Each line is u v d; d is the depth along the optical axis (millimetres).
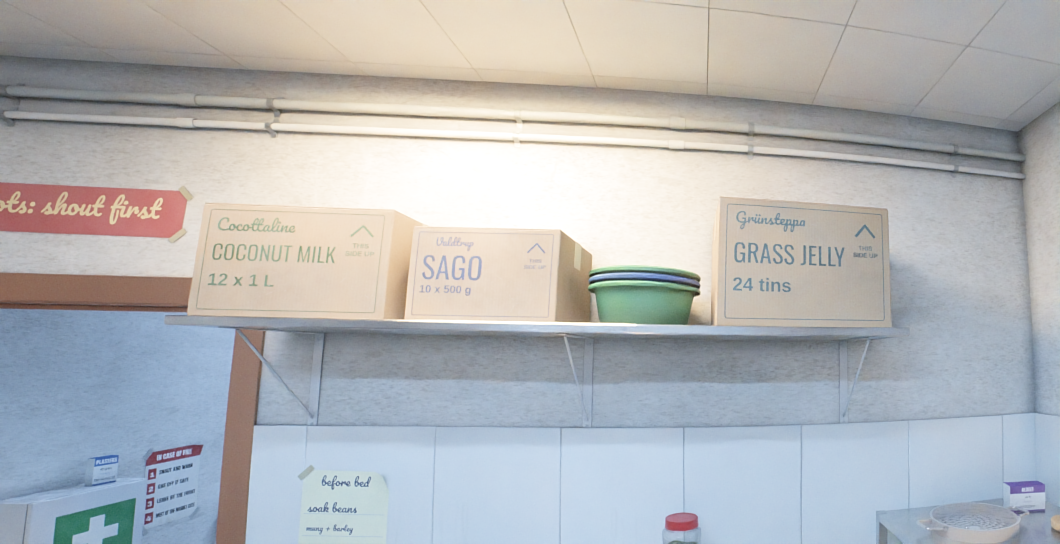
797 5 965
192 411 1728
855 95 1331
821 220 1055
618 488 1146
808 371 1290
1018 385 1421
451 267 890
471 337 1118
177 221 993
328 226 837
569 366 1162
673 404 1206
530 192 1188
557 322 929
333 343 1045
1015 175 1482
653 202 1254
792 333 999
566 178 1212
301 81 1090
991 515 1193
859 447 1288
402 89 1144
